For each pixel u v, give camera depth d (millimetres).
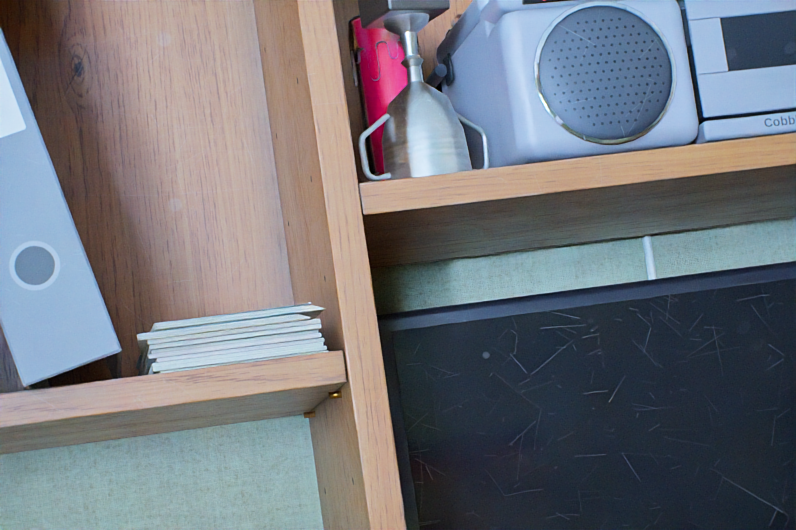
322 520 1472
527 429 1404
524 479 1399
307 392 1260
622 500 1404
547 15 1288
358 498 1246
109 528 1468
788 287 1435
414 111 1283
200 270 1478
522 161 1290
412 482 1392
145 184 1481
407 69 1307
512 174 1254
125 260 1471
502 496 1396
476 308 1412
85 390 1201
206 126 1493
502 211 1304
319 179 1243
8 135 1190
